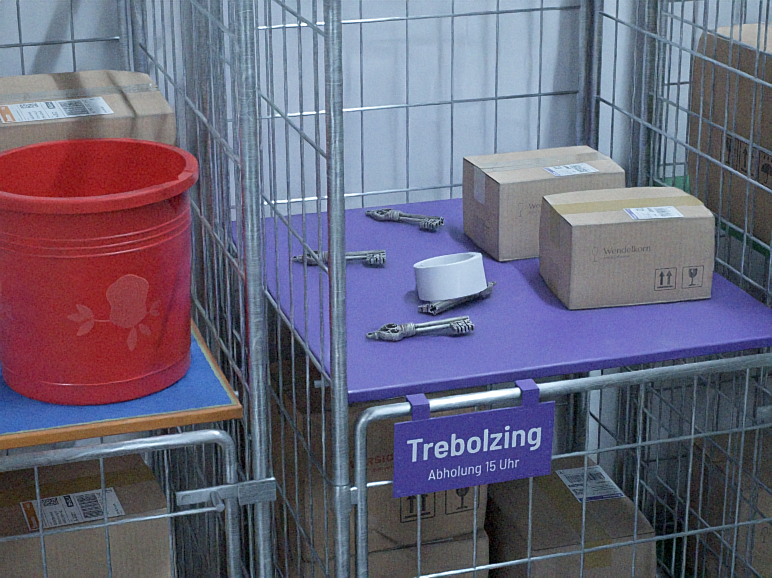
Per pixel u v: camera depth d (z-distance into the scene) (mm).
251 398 2030
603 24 2911
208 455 2958
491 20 2845
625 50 2941
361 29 2744
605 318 2342
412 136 2872
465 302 2405
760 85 2600
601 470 2978
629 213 2371
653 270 2375
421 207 2838
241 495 2037
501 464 2166
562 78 2922
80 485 2283
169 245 2049
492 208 2562
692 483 3112
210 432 2025
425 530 2725
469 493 2732
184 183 2035
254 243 1957
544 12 2870
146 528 2220
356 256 2562
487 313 2363
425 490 2145
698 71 2786
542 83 2913
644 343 2253
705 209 2394
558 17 2881
